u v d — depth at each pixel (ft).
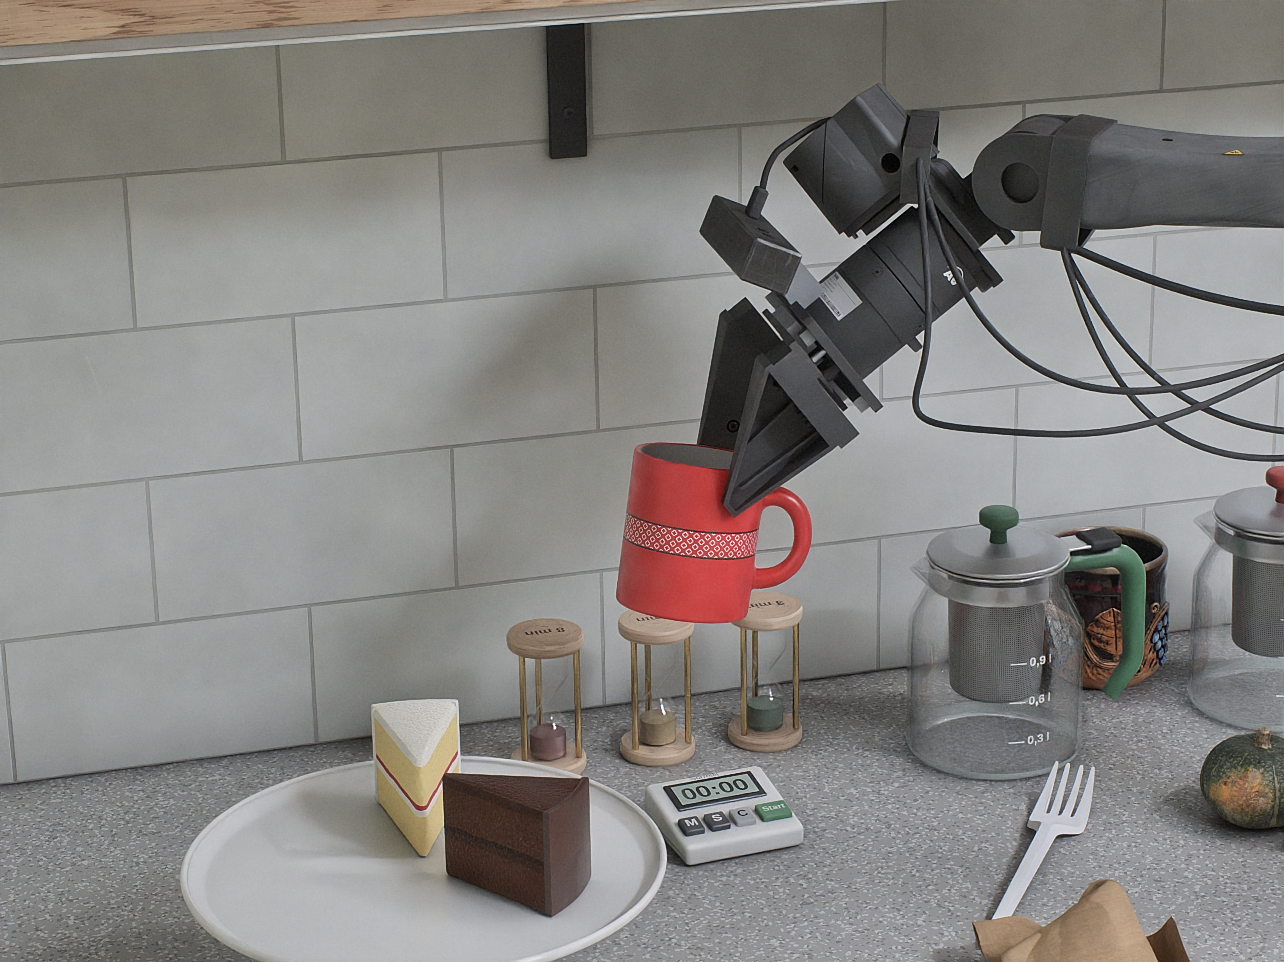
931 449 6.907
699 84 6.473
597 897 5.260
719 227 5.927
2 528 6.359
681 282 6.607
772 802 6.240
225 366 6.382
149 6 5.337
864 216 5.877
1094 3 6.667
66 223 6.191
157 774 6.587
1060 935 5.530
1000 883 6.048
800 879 6.078
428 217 6.401
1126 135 5.700
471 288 6.478
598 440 6.672
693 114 6.491
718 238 5.908
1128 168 5.624
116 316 6.282
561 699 6.849
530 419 6.611
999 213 5.764
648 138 6.480
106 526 6.421
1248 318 7.027
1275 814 6.185
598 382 6.628
